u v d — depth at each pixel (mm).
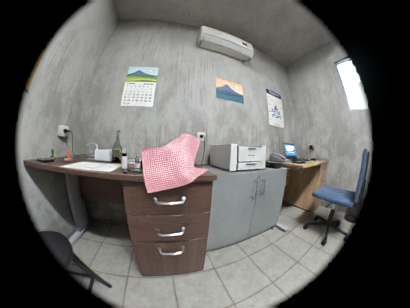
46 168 279
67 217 525
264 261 520
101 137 918
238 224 727
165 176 442
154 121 1061
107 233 726
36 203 262
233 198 710
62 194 535
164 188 434
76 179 676
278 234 783
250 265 516
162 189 432
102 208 894
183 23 1127
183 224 479
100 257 447
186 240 482
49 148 443
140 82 1012
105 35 769
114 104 951
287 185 1429
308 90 1312
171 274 451
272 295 232
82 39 482
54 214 394
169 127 1099
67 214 536
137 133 1018
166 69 1087
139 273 434
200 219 502
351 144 683
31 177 264
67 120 623
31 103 243
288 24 764
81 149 850
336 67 710
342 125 812
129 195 421
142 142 1030
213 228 672
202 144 1185
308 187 1074
